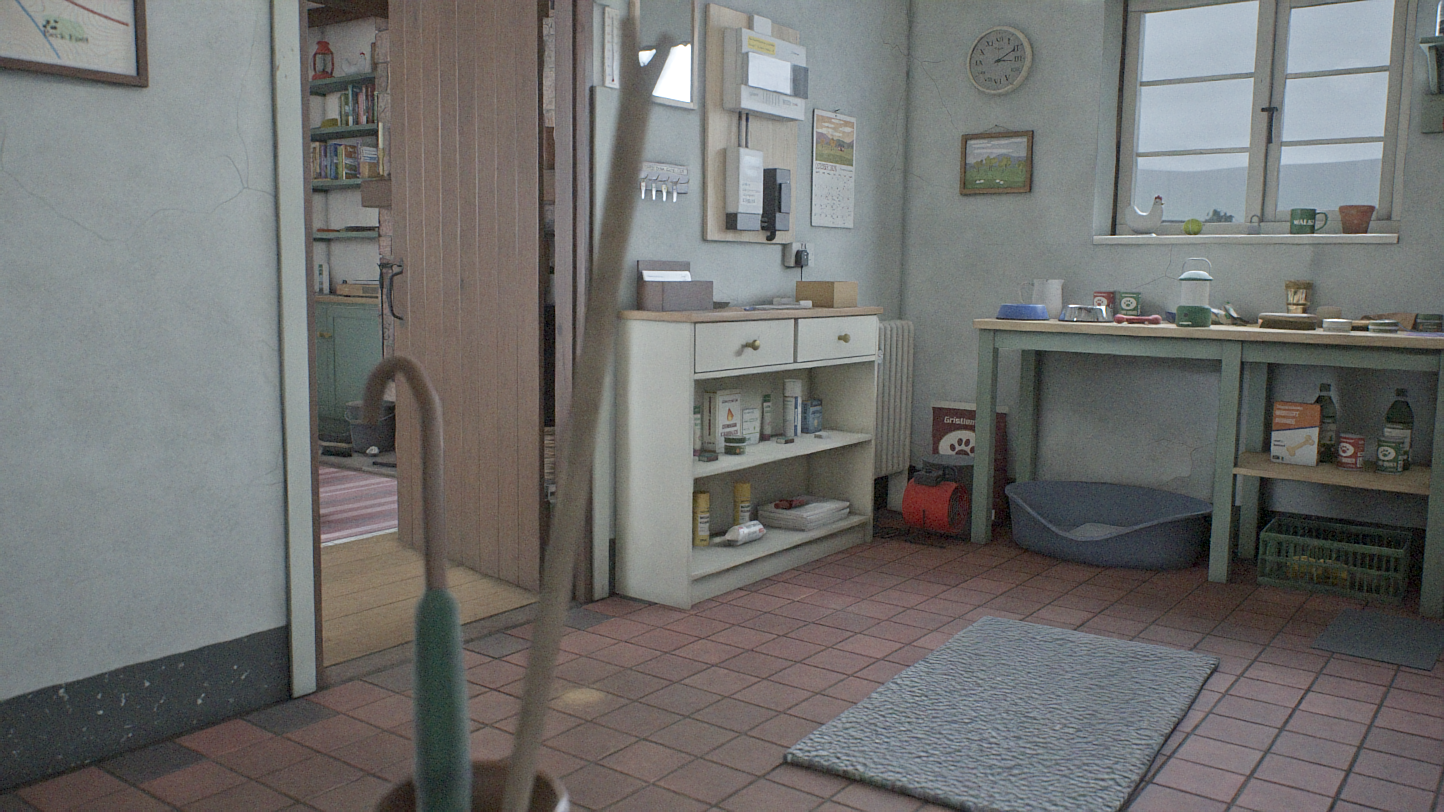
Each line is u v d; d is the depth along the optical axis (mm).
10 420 2116
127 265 2263
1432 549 3379
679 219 3635
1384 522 3863
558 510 941
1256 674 2883
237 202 2437
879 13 4526
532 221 3347
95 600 2266
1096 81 4310
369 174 6564
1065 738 2439
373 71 6495
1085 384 4425
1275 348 3594
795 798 2166
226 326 2441
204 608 2450
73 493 2216
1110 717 2551
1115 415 4365
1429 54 3525
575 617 3266
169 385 2351
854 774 2244
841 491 4271
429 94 3715
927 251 4776
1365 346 3448
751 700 2655
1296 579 3775
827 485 4305
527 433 3438
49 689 2212
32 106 2107
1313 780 2280
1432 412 3754
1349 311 3873
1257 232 4073
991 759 2327
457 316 3683
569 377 3351
